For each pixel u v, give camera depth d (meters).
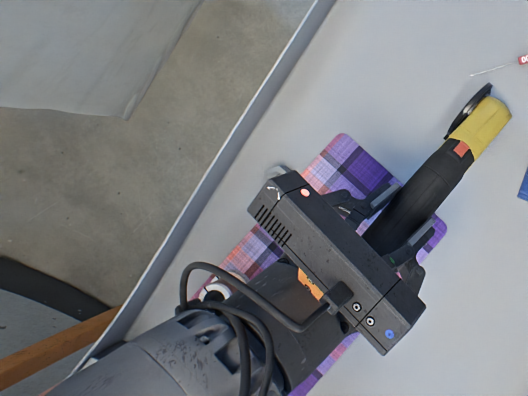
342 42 0.547
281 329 0.272
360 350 0.519
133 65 1.226
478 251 0.527
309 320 0.229
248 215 0.532
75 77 1.087
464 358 0.518
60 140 1.310
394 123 0.539
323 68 0.544
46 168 1.305
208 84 1.319
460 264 0.526
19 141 1.311
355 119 0.539
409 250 0.372
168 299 0.525
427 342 0.519
